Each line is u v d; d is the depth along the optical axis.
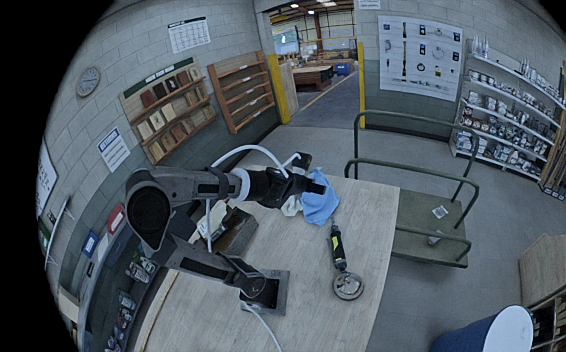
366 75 2.288
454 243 1.142
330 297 0.446
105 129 0.653
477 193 0.921
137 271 1.014
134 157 1.098
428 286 1.187
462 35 1.208
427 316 1.025
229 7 1.308
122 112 0.794
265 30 2.045
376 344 0.959
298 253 0.549
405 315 1.071
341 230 0.592
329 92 4.977
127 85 0.716
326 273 0.496
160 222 0.146
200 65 1.491
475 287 1.064
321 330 0.384
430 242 1.142
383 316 1.098
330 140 2.805
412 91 2.190
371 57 2.044
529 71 0.803
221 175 0.241
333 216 0.609
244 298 0.364
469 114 1.854
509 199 1.586
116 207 0.859
